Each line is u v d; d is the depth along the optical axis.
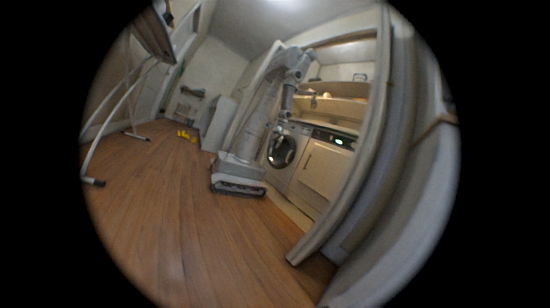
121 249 0.124
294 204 1.125
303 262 0.426
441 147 0.112
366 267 0.181
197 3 0.640
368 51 1.067
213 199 0.671
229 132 1.390
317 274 0.357
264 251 0.442
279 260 0.410
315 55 0.656
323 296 0.230
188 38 1.299
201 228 0.415
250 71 2.578
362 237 0.411
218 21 1.466
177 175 0.679
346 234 0.469
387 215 0.301
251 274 0.298
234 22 1.474
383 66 0.291
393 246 0.144
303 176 1.065
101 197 0.177
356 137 0.823
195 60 2.111
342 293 0.165
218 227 0.476
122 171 0.354
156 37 0.318
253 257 0.386
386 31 0.254
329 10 0.779
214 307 0.139
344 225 0.498
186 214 0.439
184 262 0.230
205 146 1.485
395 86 0.409
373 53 1.040
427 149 0.170
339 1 0.600
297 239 0.606
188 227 0.379
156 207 0.356
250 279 0.275
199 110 2.728
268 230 0.612
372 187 0.454
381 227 0.288
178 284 0.154
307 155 1.133
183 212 0.439
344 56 1.459
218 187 0.760
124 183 0.315
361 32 0.607
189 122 2.461
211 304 0.144
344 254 0.430
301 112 2.177
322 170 0.940
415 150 0.265
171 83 1.709
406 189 0.239
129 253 0.134
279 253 0.456
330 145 0.974
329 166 0.901
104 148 0.343
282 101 0.695
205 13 1.015
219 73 2.637
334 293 0.196
